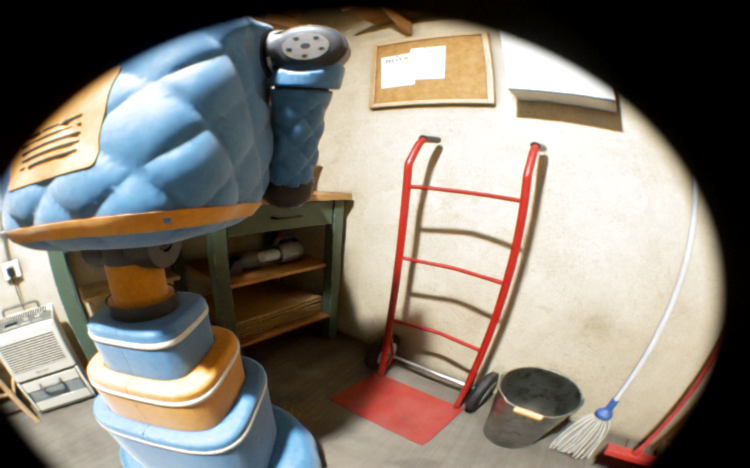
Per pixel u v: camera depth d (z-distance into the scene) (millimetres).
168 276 1134
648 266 665
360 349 1526
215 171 279
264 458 624
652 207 592
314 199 1145
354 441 942
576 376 928
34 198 226
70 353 860
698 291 548
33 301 816
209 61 196
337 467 822
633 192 619
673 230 566
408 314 1357
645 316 708
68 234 261
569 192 766
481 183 948
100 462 654
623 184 631
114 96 179
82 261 1030
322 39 259
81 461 625
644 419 731
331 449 901
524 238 928
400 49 822
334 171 1330
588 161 676
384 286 1389
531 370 977
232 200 347
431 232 1149
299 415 1059
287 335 1625
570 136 672
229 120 267
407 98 940
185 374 470
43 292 925
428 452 887
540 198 838
